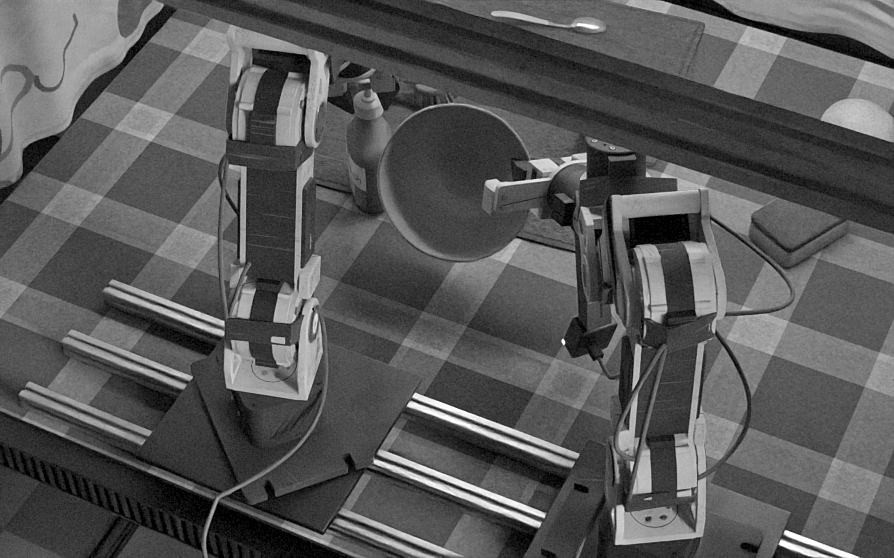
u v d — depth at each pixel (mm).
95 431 1831
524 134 2117
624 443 1572
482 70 1234
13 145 2057
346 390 1838
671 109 1191
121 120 2149
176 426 1811
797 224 1974
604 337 1832
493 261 1989
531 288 1962
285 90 1604
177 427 1810
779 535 1713
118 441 1822
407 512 1770
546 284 1966
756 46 2221
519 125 2127
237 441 1786
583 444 1822
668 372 1520
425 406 1835
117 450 1825
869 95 2159
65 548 2758
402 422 1844
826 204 1175
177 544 2761
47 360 1905
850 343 1904
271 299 1693
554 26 2245
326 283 1971
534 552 1705
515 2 2276
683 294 1434
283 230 1675
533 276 1974
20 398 1851
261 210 1671
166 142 2123
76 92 2166
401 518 1766
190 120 2147
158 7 2277
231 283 1707
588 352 1824
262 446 1777
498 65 1224
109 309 1951
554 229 2015
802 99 2156
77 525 2786
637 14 2258
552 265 1984
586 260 1655
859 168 1152
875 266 1976
